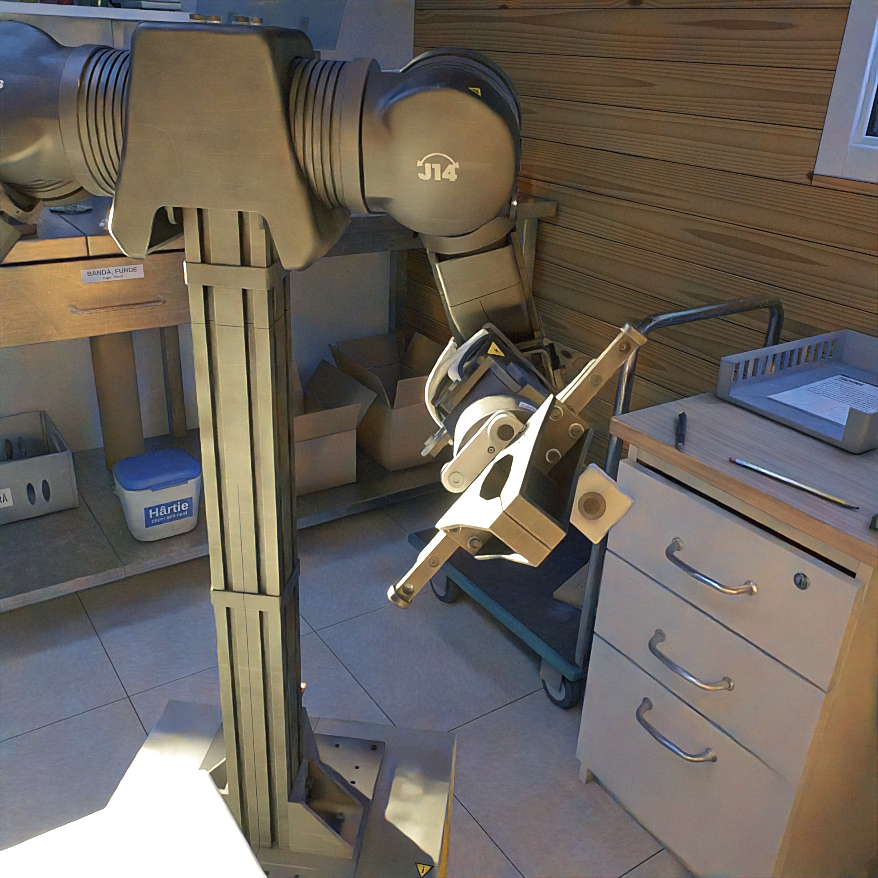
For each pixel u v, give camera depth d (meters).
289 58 0.571
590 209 2.026
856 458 1.188
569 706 1.749
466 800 1.551
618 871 1.431
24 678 1.789
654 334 1.941
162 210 0.681
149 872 0.432
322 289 2.609
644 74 1.816
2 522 1.968
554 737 1.703
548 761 1.645
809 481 1.116
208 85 0.552
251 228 0.613
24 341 1.523
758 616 1.154
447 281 0.634
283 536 0.741
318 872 0.855
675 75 1.752
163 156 0.574
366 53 2.409
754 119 1.625
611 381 2.085
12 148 0.581
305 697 1.774
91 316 1.571
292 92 0.562
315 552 2.276
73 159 0.590
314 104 0.562
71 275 1.525
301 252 0.590
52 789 1.533
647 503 1.284
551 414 0.397
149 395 2.426
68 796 1.521
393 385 2.563
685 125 1.757
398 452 2.289
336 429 2.136
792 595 1.102
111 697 1.749
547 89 2.063
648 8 1.776
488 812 1.529
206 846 0.448
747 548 1.146
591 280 2.071
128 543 1.924
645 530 1.299
